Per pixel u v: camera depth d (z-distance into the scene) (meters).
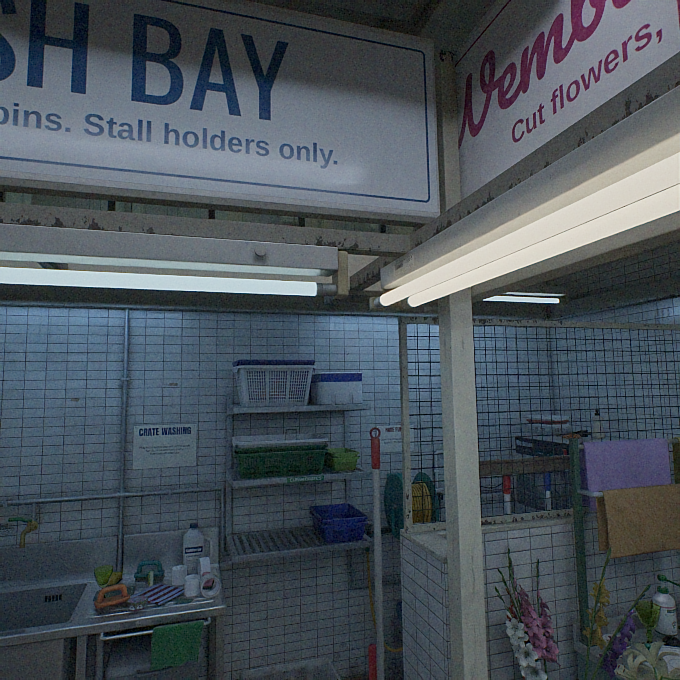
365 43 1.560
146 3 1.371
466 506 1.535
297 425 3.118
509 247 0.721
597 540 2.043
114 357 2.851
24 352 2.721
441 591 1.593
